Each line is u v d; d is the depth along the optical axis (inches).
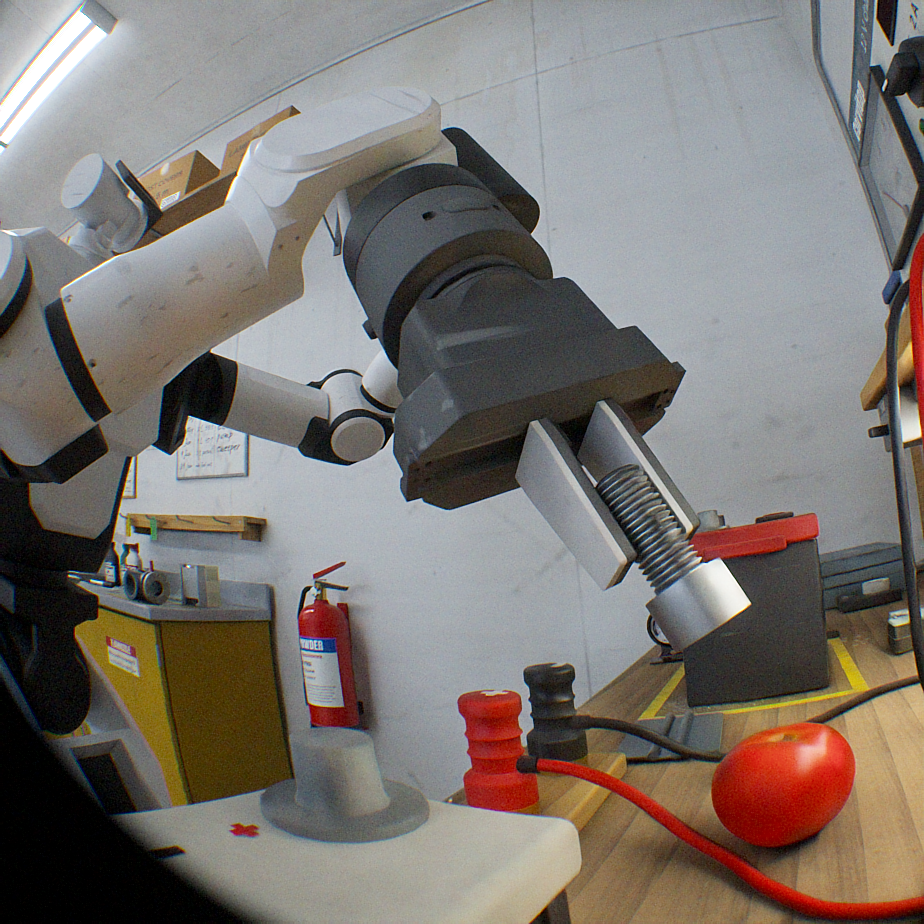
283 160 10.69
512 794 8.60
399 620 59.47
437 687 55.87
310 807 3.25
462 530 60.79
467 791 8.79
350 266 11.53
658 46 73.11
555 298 10.60
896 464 12.44
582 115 72.78
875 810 7.40
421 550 61.35
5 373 7.12
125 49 76.28
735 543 19.06
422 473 8.30
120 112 89.63
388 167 12.13
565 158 71.39
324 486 67.32
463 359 8.86
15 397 7.26
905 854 5.48
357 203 12.29
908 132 13.31
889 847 5.89
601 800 10.34
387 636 59.23
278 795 3.40
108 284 8.85
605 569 7.83
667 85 70.68
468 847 3.09
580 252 66.80
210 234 10.38
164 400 24.27
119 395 9.07
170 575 69.13
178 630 48.72
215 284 10.26
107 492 17.48
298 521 66.97
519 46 80.17
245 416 28.38
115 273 9.04
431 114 12.55
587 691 51.90
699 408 57.85
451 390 8.20
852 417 53.17
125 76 81.92
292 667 61.07
